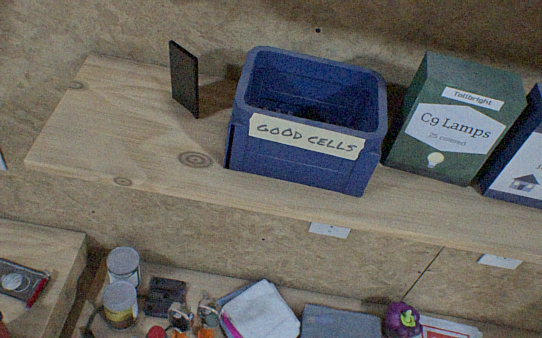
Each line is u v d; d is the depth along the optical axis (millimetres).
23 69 855
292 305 1284
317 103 754
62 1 746
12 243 1177
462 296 1257
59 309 1150
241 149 651
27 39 806
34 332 1049
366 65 770
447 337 1290
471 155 688
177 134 716
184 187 653
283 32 743
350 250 1158
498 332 1327
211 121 745
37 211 1183
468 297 1257
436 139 681
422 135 681
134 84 773
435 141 684
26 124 958
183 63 694
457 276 1190
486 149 675
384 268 1200
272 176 685
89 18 763
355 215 668
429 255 1137
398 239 1104
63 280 1136
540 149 647
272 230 1133
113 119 715
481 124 647
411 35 723
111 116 719
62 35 792
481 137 662
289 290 1311
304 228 1113
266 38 754
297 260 1217
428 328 1299
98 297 1215
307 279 1280
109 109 728
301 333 1205
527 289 1198
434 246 1109
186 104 741
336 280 1267
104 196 1107
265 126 613
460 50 732
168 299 1229
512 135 678
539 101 629
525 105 612
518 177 690
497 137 657
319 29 732
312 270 1244
